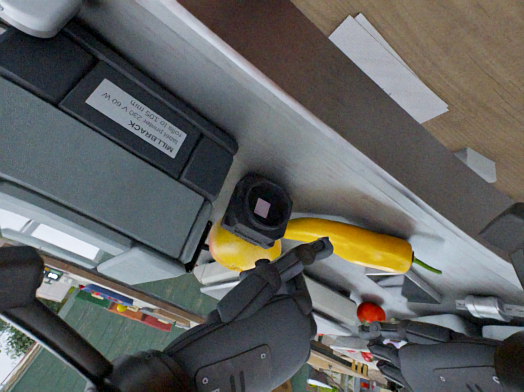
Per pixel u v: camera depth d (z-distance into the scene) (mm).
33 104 227
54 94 237
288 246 538
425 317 591
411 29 750
